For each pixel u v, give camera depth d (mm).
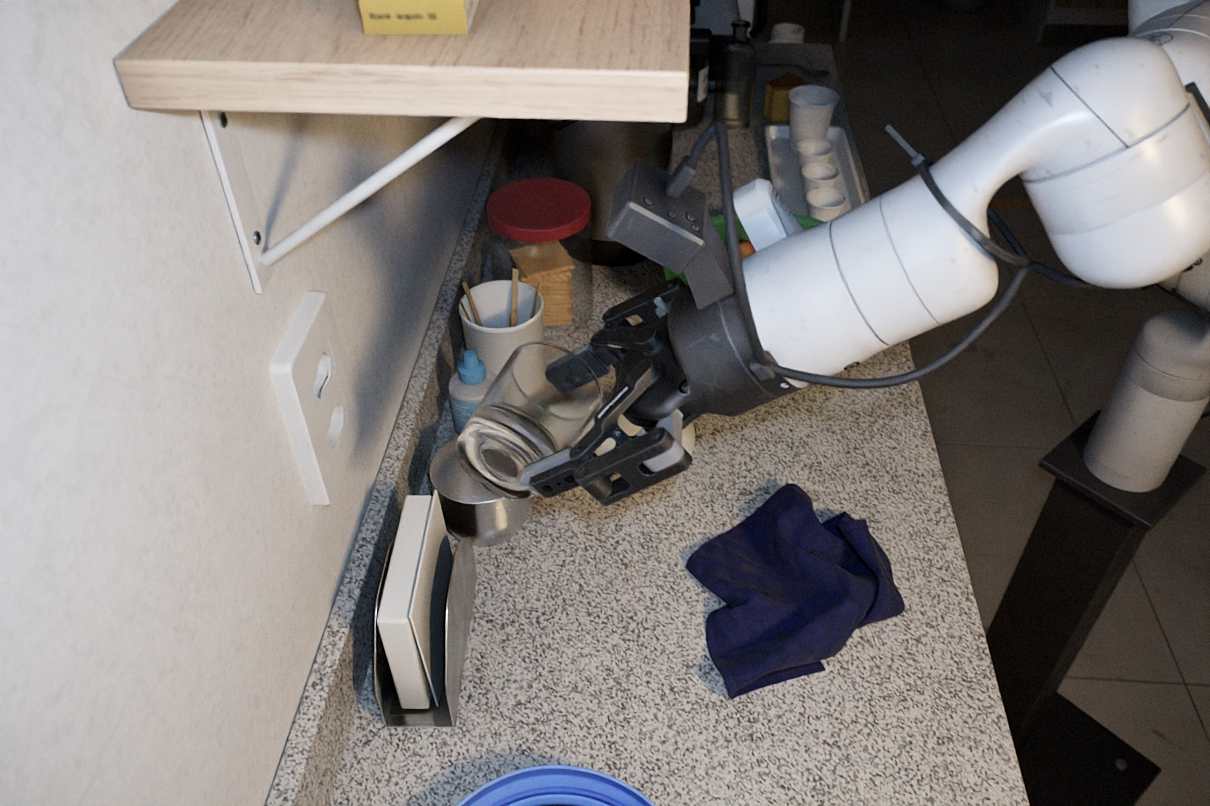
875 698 720
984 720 706
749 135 1399
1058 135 393
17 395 350
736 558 811
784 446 920
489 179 1168
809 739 696
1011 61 3789
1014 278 449
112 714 421
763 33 4023
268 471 579
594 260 1147
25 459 356
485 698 723
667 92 389
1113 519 1137
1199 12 479
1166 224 393
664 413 502
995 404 2297
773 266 470
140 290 429
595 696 723
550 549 829
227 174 498
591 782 652
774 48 1636
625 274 1138
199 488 493
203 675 506
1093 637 1811
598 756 688
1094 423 1203
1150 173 388
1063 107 390
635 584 801
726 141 428
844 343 462
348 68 393
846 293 450
